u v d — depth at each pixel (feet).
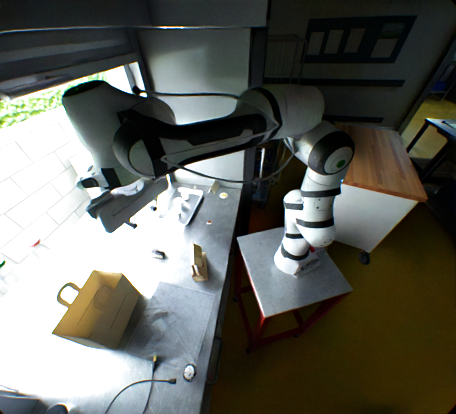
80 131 1.025
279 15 10.207
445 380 4.313
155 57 2.930
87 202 7.890
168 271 2.957
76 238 3.436
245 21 2.473
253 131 1.089
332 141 1.303
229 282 5.592
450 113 15.948
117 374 2.105
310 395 4.171
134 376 2.089
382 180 4.834
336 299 3.015
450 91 18.078
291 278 2.923
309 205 2.035
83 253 3.209
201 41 2.695
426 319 5.184
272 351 4.716
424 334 4.944
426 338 4.884
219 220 3.693
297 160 11.044
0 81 1.417
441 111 16.322
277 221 7.752
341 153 1.313
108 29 2.351
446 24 9.392
